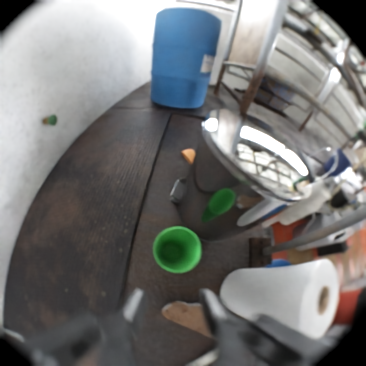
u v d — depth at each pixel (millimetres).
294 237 1019
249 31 313
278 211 128
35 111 226
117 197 336
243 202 137
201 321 180
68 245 238
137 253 277
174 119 646
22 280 133
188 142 535
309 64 640
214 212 190
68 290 174
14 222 204
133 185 364
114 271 229
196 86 595
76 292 177
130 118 585
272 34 163
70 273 200
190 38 347
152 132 522
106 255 247
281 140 162
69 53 225
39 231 233
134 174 387
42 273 173
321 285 59
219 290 237
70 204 301
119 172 385
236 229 198
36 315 93
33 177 289
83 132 498
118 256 251
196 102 697
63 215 279
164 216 341
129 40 522
